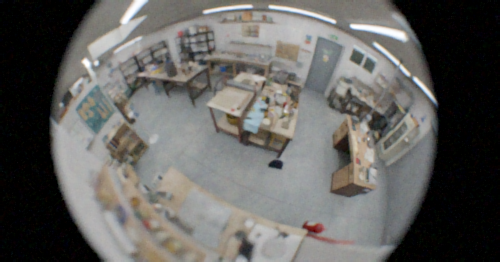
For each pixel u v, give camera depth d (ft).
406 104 3.314
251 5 5.557
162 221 1.694
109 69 7.983
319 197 5.401
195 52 13.445
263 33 9.778
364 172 3.659
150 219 1.640
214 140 8.184
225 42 12.272
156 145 7.747
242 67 12.758
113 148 4.426
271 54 11.343
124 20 1.218
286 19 7.615
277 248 2.258
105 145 3.729
